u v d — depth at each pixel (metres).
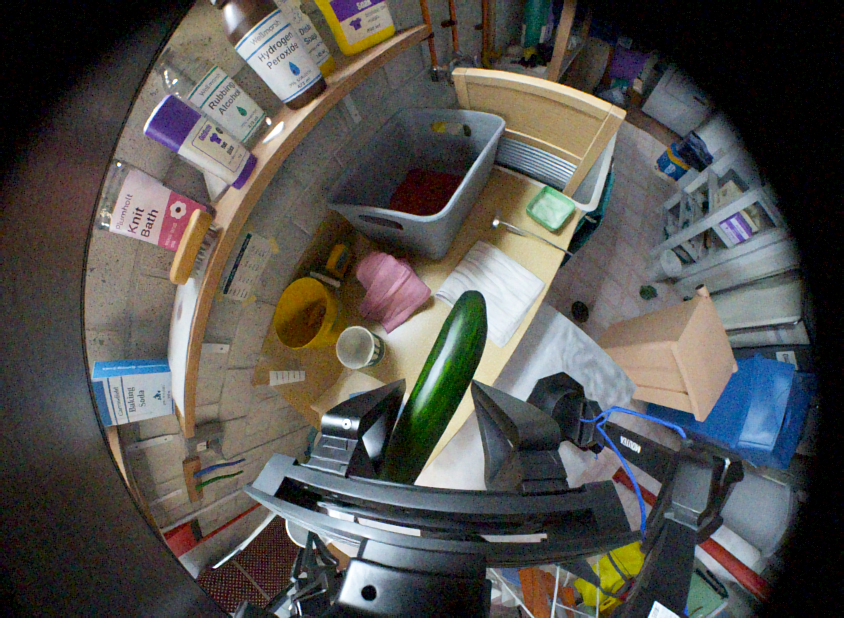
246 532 1.088
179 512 0.420
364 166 0.247
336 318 0.352
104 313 0.108
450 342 0.117
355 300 0.428
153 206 0.071
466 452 0.508
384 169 0.279
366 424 0.086
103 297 0.097
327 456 0.075
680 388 0.248
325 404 0.468
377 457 0.108
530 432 0.057
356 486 0.064
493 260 0.298
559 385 0.385
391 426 0.122
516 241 0.280
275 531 1.168
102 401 0.109
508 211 0.269
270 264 0.345
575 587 0.827
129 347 0.171
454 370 0.117
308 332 0.479
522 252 0.280
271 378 0.378
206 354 0.335
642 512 0.059
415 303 0.351
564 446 0.396
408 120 0.186
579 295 0.786
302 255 0.389
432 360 0.125
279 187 0.228
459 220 0.275
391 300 0.350
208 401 0.400
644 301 0.545
